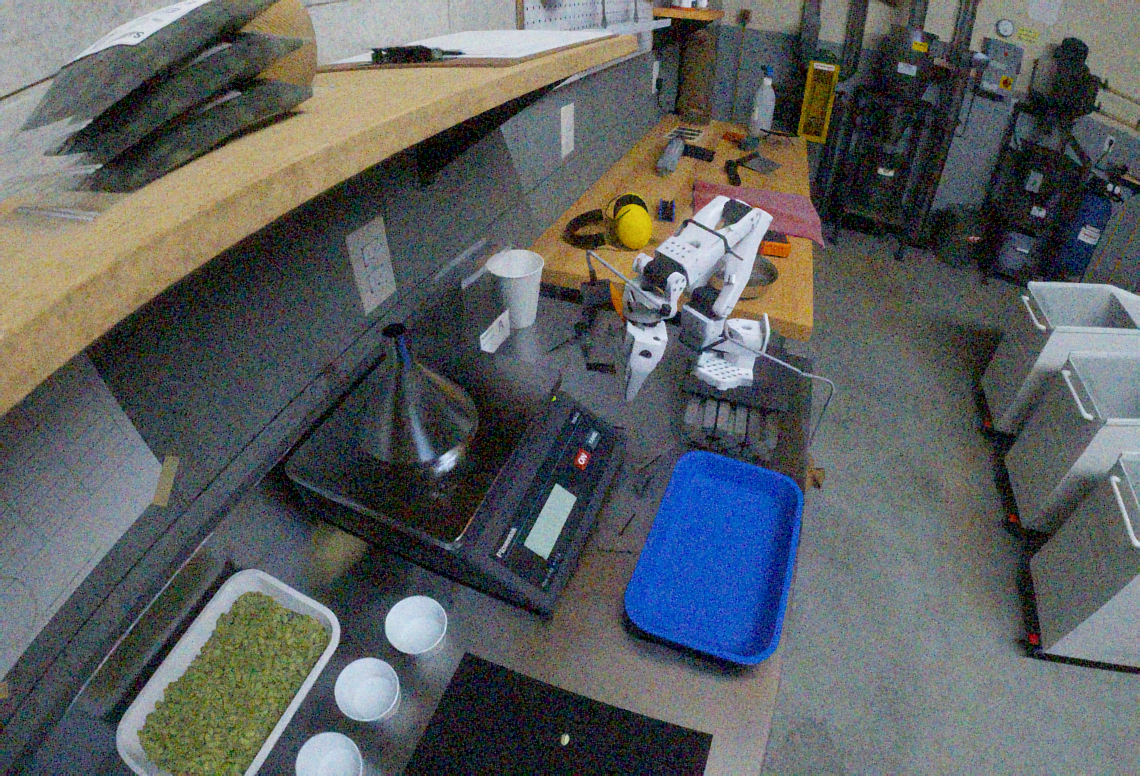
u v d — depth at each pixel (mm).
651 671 469
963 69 2414
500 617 516
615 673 469
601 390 779
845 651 1274
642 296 589
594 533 594
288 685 431
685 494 628
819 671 1239
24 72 226
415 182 705
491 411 604
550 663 478
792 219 1247
